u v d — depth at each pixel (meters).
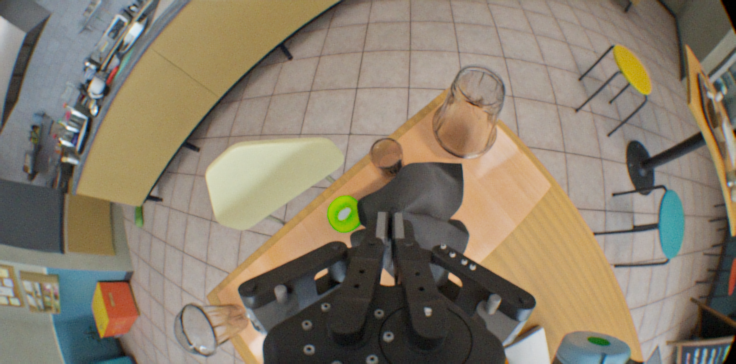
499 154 0.329
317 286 0.113
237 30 1.017
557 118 0.946
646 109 0.705
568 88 0.948
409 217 0.179
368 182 0.374
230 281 0.403
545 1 1.087
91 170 0.833
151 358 1.326
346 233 0.366
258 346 0.358
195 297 1.289
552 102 0.968
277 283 0.088
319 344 0.061
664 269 0.474
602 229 0.755
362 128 1.221
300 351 0.058
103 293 1.164
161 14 0.679
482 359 0.050
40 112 0.955
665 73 0.589
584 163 0.857
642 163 0.667
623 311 0.187
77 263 0.945
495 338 0.057
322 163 0.540
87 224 1.231
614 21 0.849
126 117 0.870
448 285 0.109
